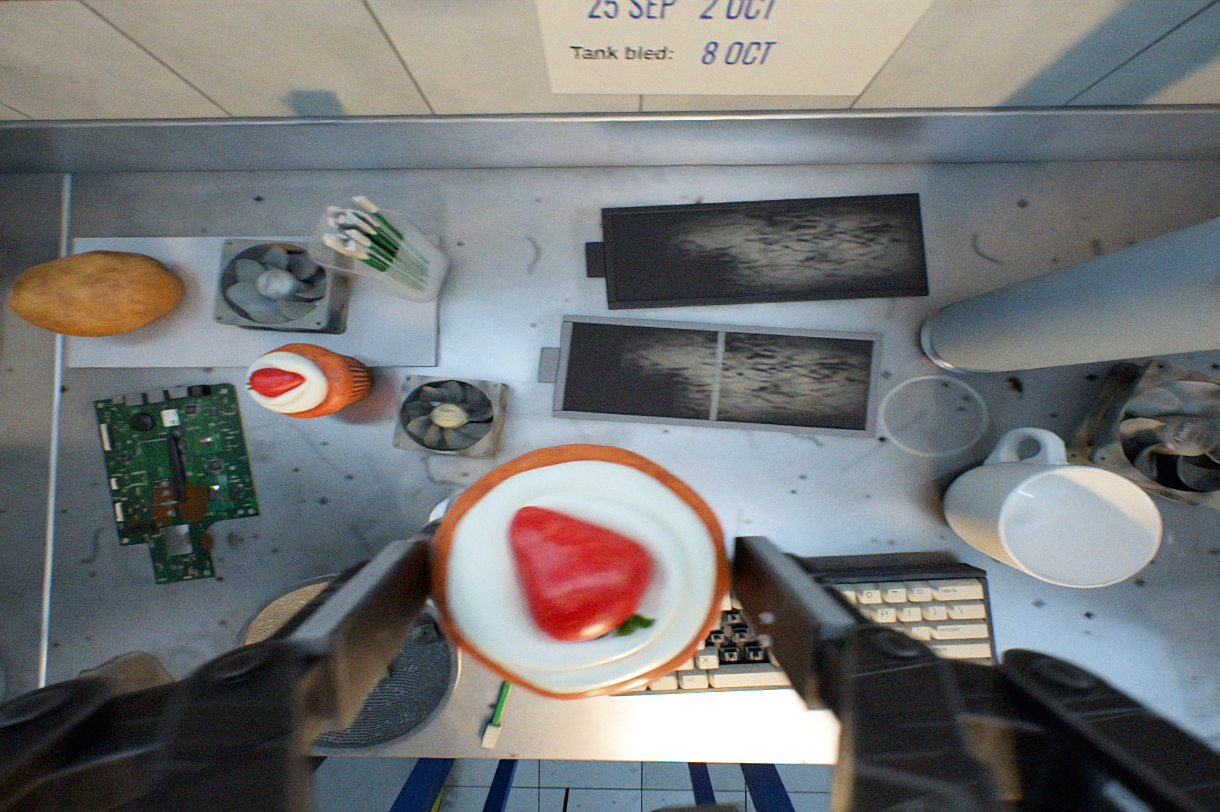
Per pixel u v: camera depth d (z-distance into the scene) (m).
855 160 0.354
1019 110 0.298
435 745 0.348
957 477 0.335
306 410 0.309
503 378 0.358
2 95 0.287
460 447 0.337
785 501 0.350
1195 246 0.182
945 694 0.052
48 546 0.361
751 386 0.349
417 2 0.222
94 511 0.361
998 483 0.290
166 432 0.361
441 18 0.231
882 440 0.350
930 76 0.271
